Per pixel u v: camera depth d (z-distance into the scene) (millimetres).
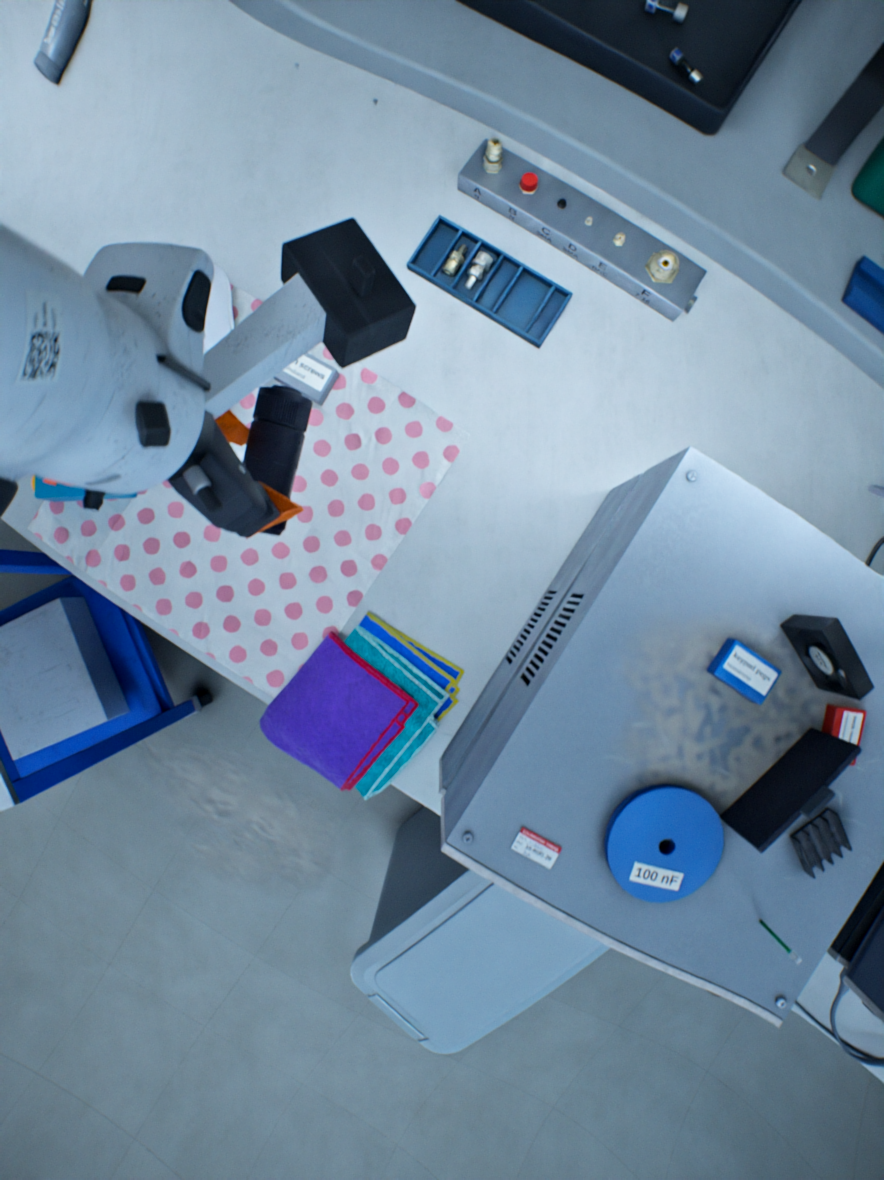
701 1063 1535
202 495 364
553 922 960
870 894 563
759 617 489
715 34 285
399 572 738
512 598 738
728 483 492
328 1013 1537
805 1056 1538
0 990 1533
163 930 1542
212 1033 1532
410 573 738
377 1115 1526
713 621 489
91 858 1548
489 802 483
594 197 755
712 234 289
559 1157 1525
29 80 758
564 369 747
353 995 1540
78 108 757
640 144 286
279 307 342
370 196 753
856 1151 1534
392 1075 1531
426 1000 955
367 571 736
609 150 286
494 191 719
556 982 966
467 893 966
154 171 754
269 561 736
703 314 750
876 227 286
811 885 481
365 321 338
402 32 288
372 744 703
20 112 756
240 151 755
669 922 480
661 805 470
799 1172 1531
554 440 744
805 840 476
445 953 958
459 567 739
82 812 1552
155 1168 1521
